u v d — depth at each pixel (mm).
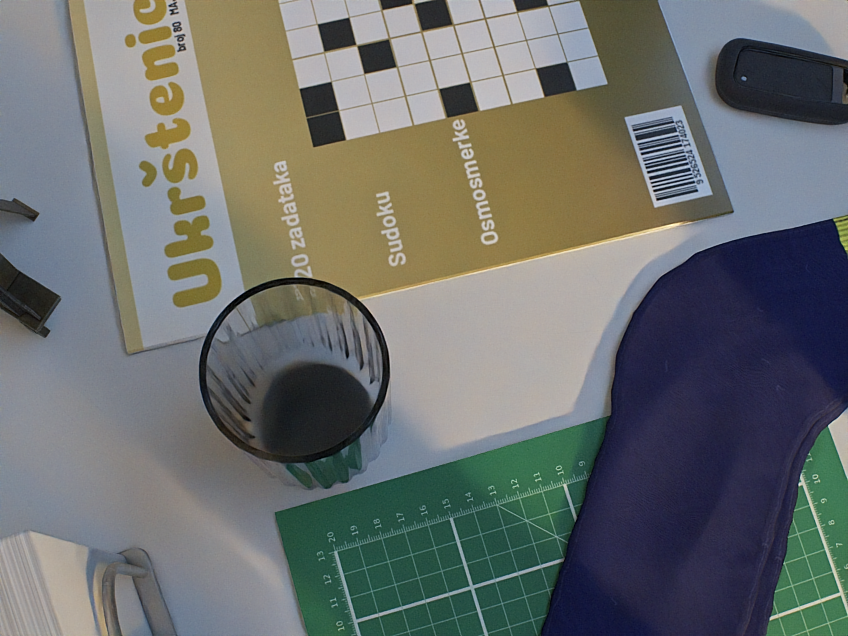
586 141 513
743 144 518
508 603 458
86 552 397
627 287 498
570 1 533
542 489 471
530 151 511
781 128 521
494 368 487
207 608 458
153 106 515
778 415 476
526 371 487
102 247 500
